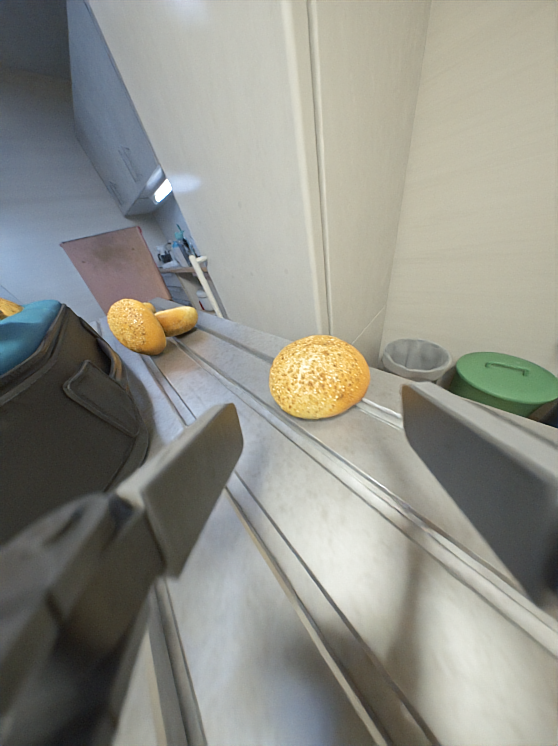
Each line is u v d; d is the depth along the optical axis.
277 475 0.096
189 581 0.072
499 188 0.541
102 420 0.101
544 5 0.384
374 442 0.099
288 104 0.264
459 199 0.602
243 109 0.308
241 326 0.261
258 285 0.558
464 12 0.438
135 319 0.201
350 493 0.083
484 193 0.563
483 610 0.055
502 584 0.060
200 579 0.072
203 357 0.212
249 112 0.304
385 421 0.119
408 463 0.088
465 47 0.460
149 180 1.246
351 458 0.095
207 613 0.065
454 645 0.051
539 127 0.456
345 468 0.098
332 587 0.064
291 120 0.272
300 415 0.109
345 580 0.064
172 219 1.938
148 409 0.159
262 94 0.278
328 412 0.105
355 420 0.111
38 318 0.131
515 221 0.555
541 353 0.678
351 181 0.404
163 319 0.238
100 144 1.409
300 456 0.101
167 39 0.325
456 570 0.068
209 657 0.058
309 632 0.058
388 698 0.053
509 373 0.609
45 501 0.074
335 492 0.085
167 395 0.187
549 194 0.496
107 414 0.104
